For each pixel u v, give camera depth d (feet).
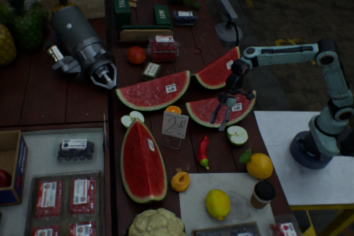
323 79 9.489
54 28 4.124
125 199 3.463
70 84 4.194
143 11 6.056
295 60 3.367
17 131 3.329
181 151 3.942
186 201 3.524
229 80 3.475
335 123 3.970
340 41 10.883
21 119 3.752
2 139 3.373
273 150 4.615
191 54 5.175
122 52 5.024
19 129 3.621
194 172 3.771
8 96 3.953
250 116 4.440
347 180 4.419
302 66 9.777
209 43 5.634
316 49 3.260
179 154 3.911
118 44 5.232
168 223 2.912
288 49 3.343
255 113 5.046
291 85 9.161
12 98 3.940
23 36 4.231
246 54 3.421
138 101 4.121
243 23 10.960
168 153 3.903
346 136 4.086
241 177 3.795
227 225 3.398
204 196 3.585
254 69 9.451
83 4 4.941
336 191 4.286
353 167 4.573
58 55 4.063
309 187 4.281
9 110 3.817
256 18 11.244
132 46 5.292
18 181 3.117
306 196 4.189
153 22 5.861
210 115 4.088
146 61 4.948
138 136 3.585
